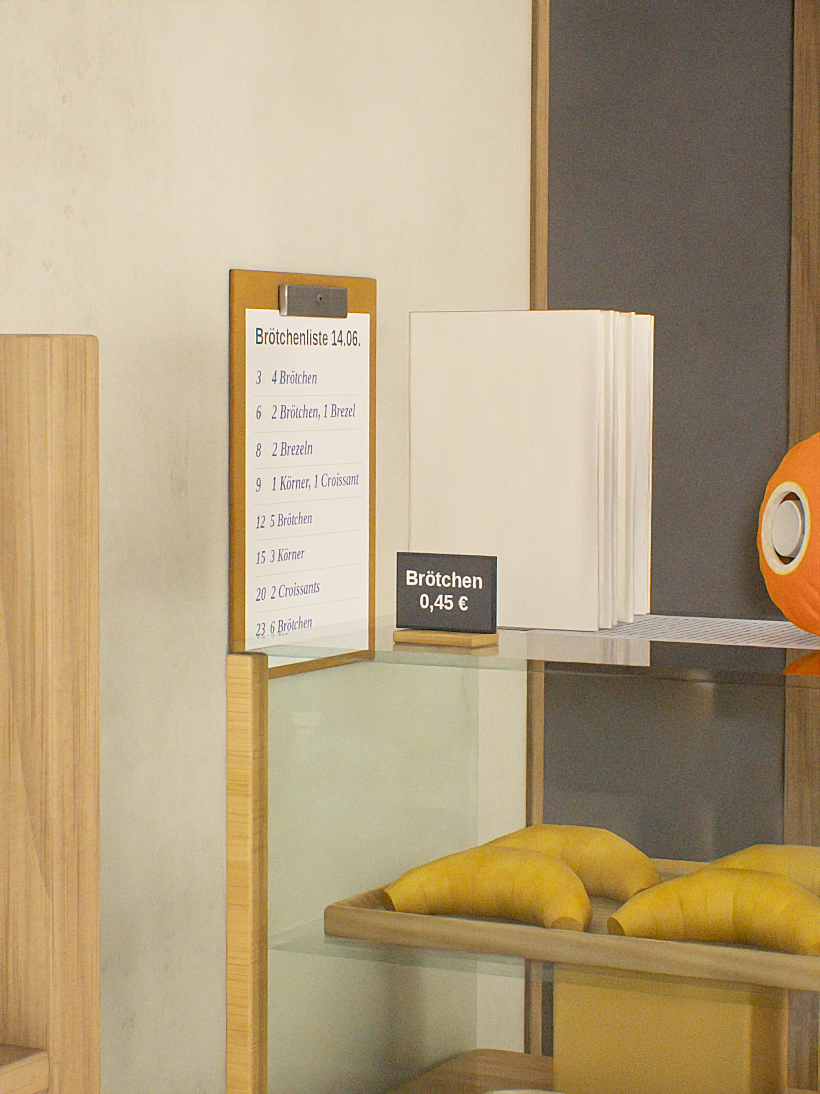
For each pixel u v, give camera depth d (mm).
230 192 2088
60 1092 1270
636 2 4404
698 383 4389
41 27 1862
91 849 1286
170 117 2009
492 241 2497
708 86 4356
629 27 4412
